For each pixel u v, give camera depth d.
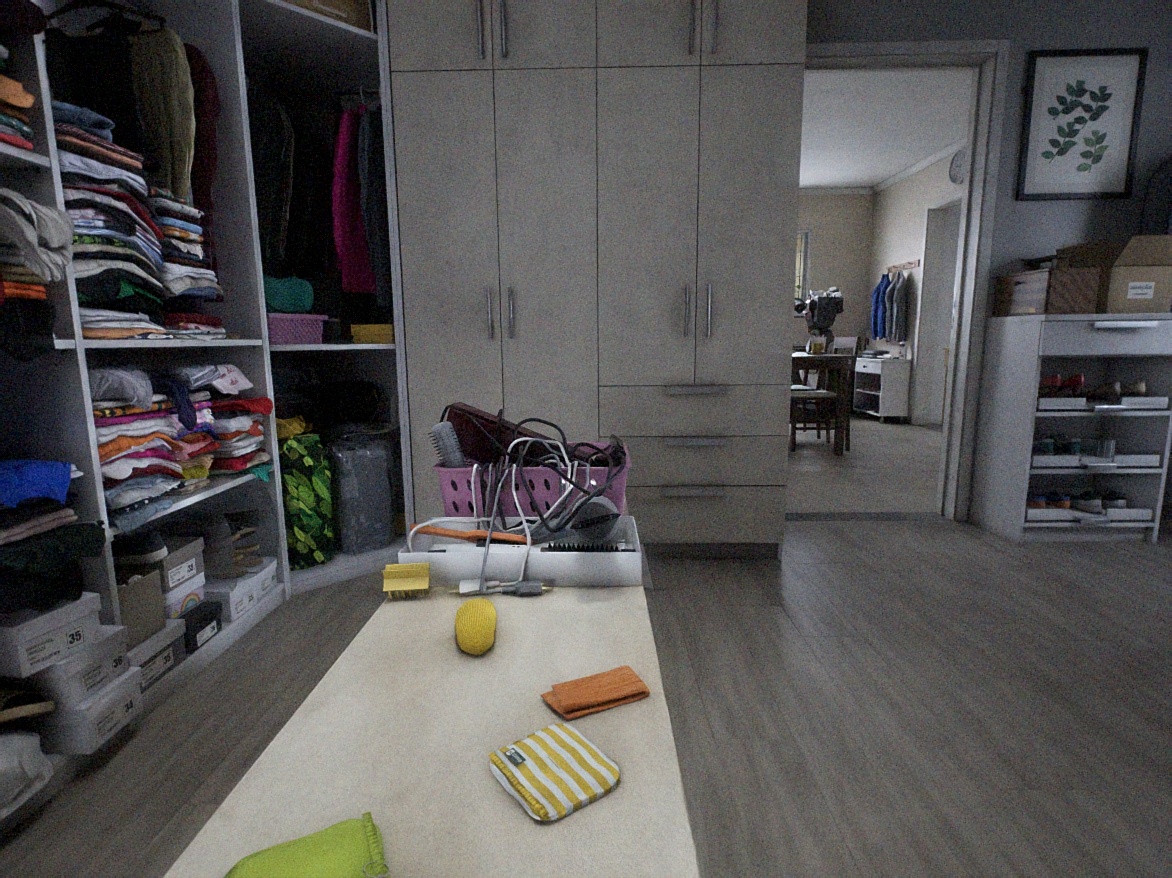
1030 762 1.272
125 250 1.399
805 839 1.083
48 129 1.193
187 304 1.791
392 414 2.703
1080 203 2.701
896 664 1.657
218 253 1.920
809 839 1.083
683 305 2.263
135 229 1.402
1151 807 1.148
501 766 0.551
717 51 2.125
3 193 1.026
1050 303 2.429
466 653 0.772
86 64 1.596
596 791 0.525
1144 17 2.580
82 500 1.307
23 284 1.153
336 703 0.668
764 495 2.370
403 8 2.124
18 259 1.139
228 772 1.267
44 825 1.133
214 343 1.714
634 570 0.971
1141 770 1.245
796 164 2.178
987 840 1.077
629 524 1.164
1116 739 1.343
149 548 1.529
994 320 2.729
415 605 0.914
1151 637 1.789
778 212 2.205
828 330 6.182
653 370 2.303
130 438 1.422
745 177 2.188
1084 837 1.081
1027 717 1.422
